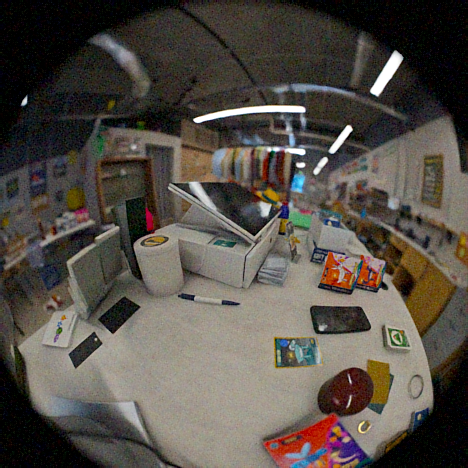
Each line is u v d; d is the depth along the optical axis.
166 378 0.143
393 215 1.801
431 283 0.498
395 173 1.542
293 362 0.177
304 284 0.365
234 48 0.783
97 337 0.165
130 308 0.252
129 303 0.264
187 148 4.427
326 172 9.683
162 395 0.117
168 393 0.122
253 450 0.051
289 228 0.469
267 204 0.565
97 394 0.073
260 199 0.580
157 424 0.072
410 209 1.181
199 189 0.370
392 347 0.128
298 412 0.098
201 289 0.338
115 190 2.323
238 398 0.128
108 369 0.122
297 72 1.218
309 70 1.059
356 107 1.619
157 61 0.827
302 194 1.461
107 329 0.190
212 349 0.202
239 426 0.088
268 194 0.680
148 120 3.557
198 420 0.092
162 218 4.137
